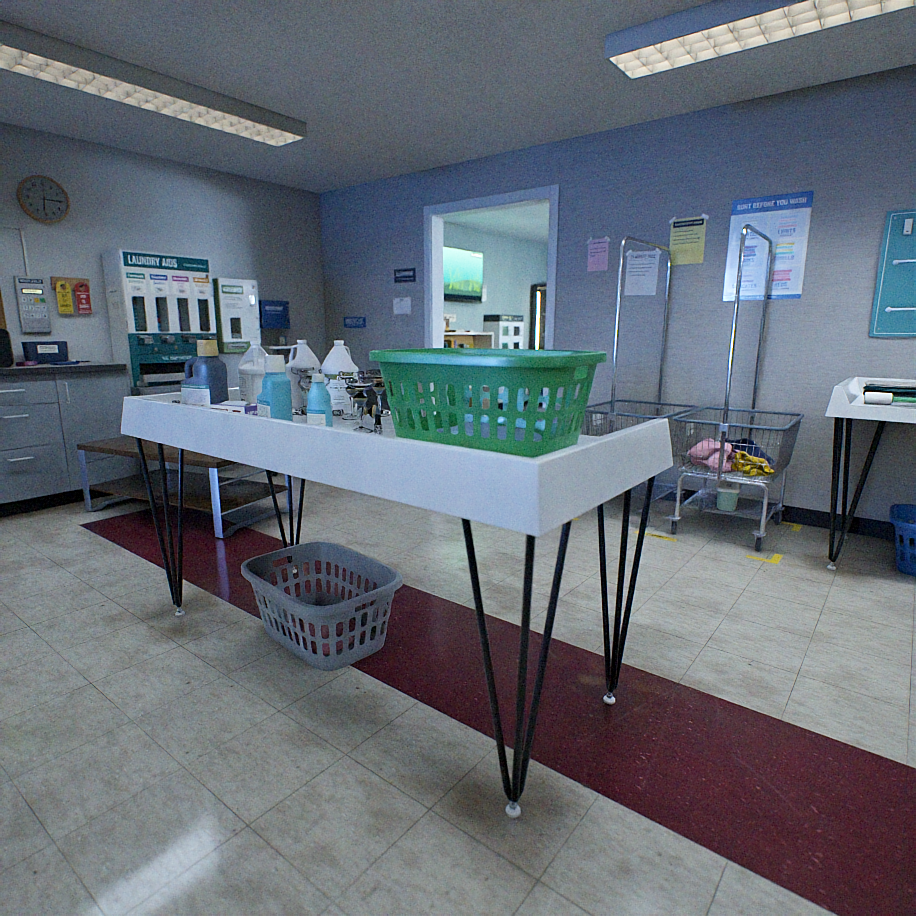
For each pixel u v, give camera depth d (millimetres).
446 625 2323
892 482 3232
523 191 4314
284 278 5507
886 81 2969
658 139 3691
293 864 1280
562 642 2198
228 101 3324
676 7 2400
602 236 4018
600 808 1432
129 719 1756
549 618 1337
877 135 3027
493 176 4465
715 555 3052
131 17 2482
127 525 3503
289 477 2780
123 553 3063
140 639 2211
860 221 3130
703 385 3769
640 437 1510
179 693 1883
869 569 2873
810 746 1646
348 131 3916
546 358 1321
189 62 2903
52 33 2613
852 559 2999
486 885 1232
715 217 3563
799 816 1408
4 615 2393
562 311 4296
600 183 3966
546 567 2894
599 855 1303
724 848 1321
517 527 1144
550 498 1149
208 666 2035
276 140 3812
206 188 4815
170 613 2416
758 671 2010
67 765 1568
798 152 3250
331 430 1476
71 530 3413
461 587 2667
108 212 4274
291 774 1540
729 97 3327
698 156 3566
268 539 3274
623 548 1636
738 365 3621
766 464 2970
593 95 3307
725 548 3150
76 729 1711
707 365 3733
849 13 2265
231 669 2018
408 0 2356
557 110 3535
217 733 1697
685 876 1252
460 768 1563
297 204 5509
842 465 3366
